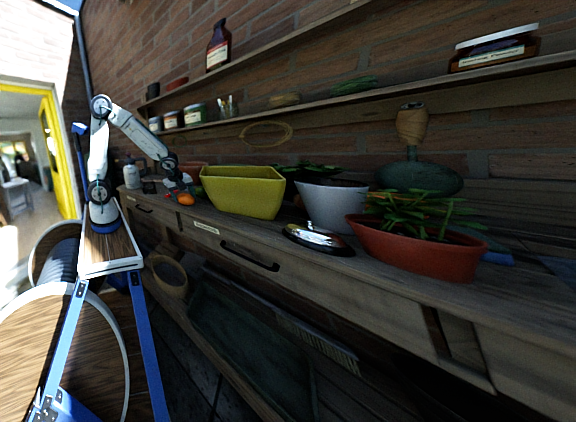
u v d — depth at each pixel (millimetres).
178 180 652
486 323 340
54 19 1751
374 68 612
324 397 676
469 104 530
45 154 4565
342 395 682
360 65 625
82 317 556
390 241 398
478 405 614
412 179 562
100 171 655
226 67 718
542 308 350
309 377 703
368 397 683
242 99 820
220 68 733
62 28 1803
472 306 348
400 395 693
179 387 829
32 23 1620
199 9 918
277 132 760
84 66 1865
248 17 782
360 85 565
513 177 539
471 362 384
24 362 559
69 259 805
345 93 581
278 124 705
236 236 544
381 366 758
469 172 565
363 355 779
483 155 552
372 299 404
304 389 684
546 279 393
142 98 1224
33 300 544
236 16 810
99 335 562
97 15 1618
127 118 619
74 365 566
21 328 550
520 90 501
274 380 697
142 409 698
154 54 1148
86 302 552
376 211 420
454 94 537
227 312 869
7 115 3818
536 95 495
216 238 594
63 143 1956
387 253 408
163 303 954
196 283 1001
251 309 884
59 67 1759
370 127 629
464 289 372
